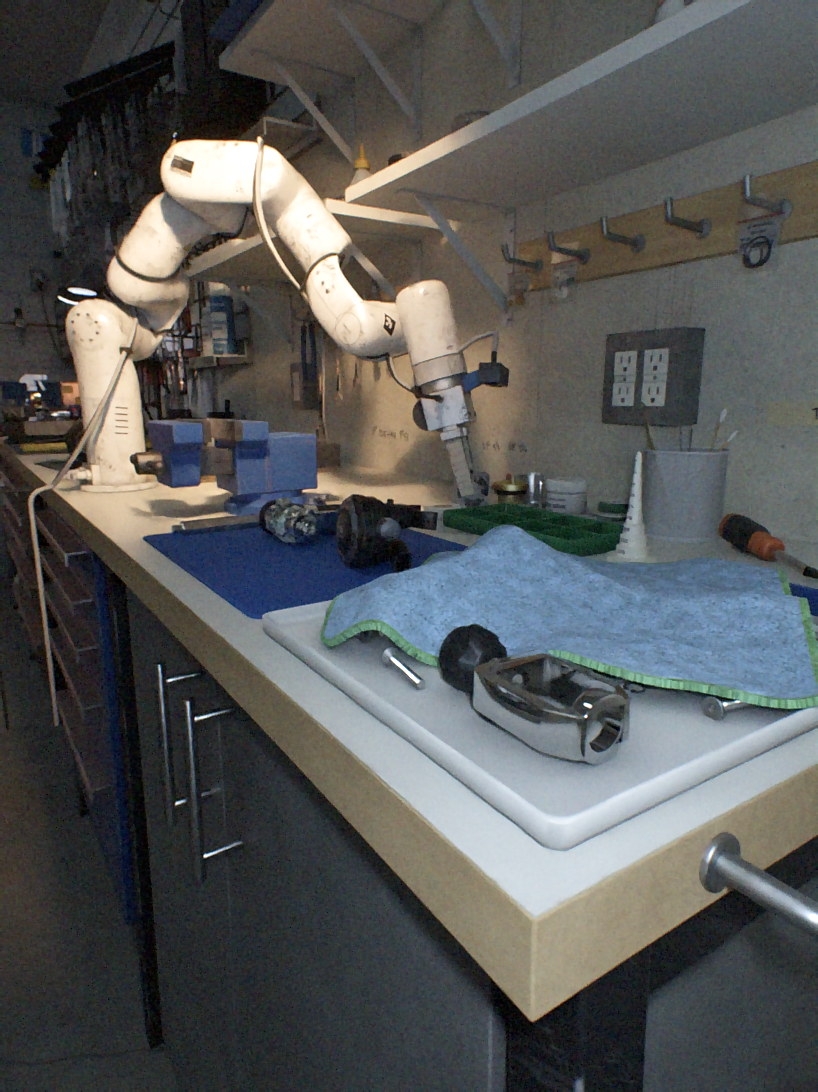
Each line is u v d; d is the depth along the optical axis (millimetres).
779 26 560
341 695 384
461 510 876
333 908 457
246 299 1735
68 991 1303
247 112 1765
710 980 420
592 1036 261
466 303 1202
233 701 592
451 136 818
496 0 1063
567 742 295
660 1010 394
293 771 490
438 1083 364
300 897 507
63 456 1831
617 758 310
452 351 942
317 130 1532
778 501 787
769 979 464
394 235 1250
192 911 822
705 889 280
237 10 1210
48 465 1586
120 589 1024
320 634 469
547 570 503
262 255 1430
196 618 528
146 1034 1207
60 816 1823
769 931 453
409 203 1041
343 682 380
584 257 947
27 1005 1278
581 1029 258
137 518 930
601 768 302
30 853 1682
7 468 2412
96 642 1218
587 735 296
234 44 1302
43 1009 1269
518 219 1074
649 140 796
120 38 2783
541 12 993
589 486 1016
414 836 283
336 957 462
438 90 1199
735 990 440
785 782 303
